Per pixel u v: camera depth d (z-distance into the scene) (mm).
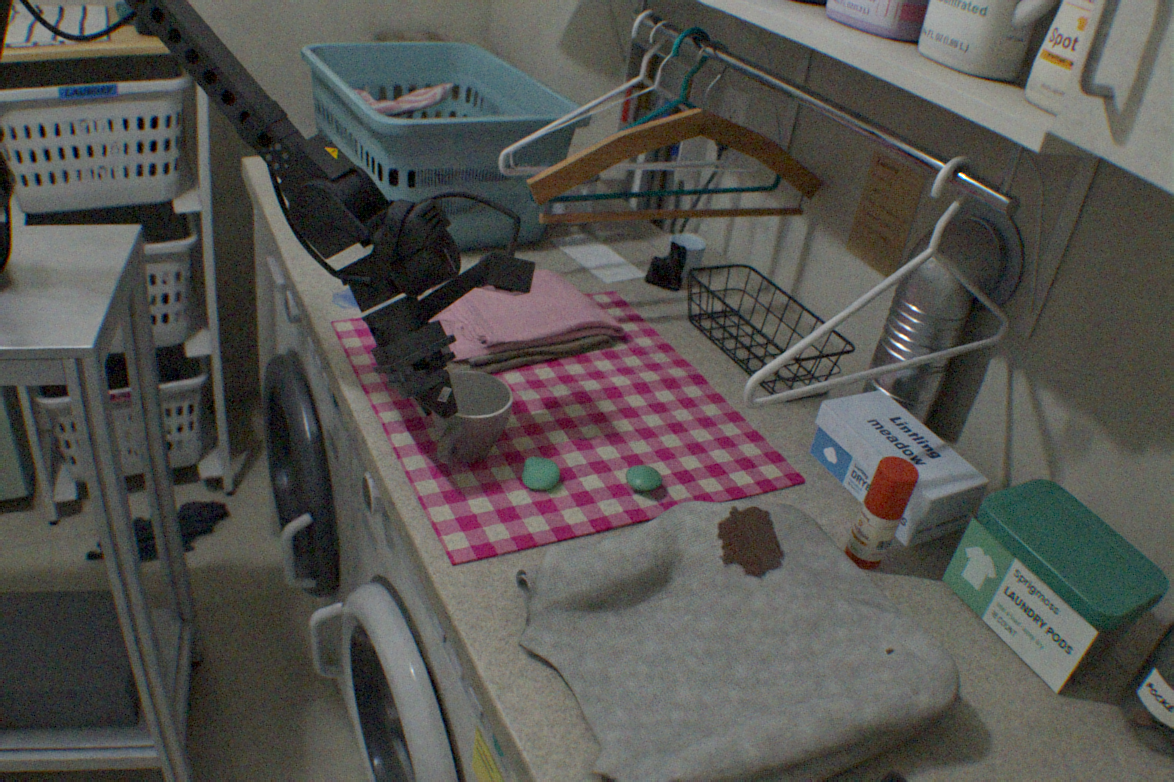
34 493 2033
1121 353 901
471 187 1301
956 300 1008
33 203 1613
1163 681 710
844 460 1005
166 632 1599
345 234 833
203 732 1597
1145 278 863
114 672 1386
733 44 1408
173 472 2192
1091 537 821
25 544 1893
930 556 929
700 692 720
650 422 1056
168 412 2160
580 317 1194
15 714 1338
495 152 1284
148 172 1692
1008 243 1008
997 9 755
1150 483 887
